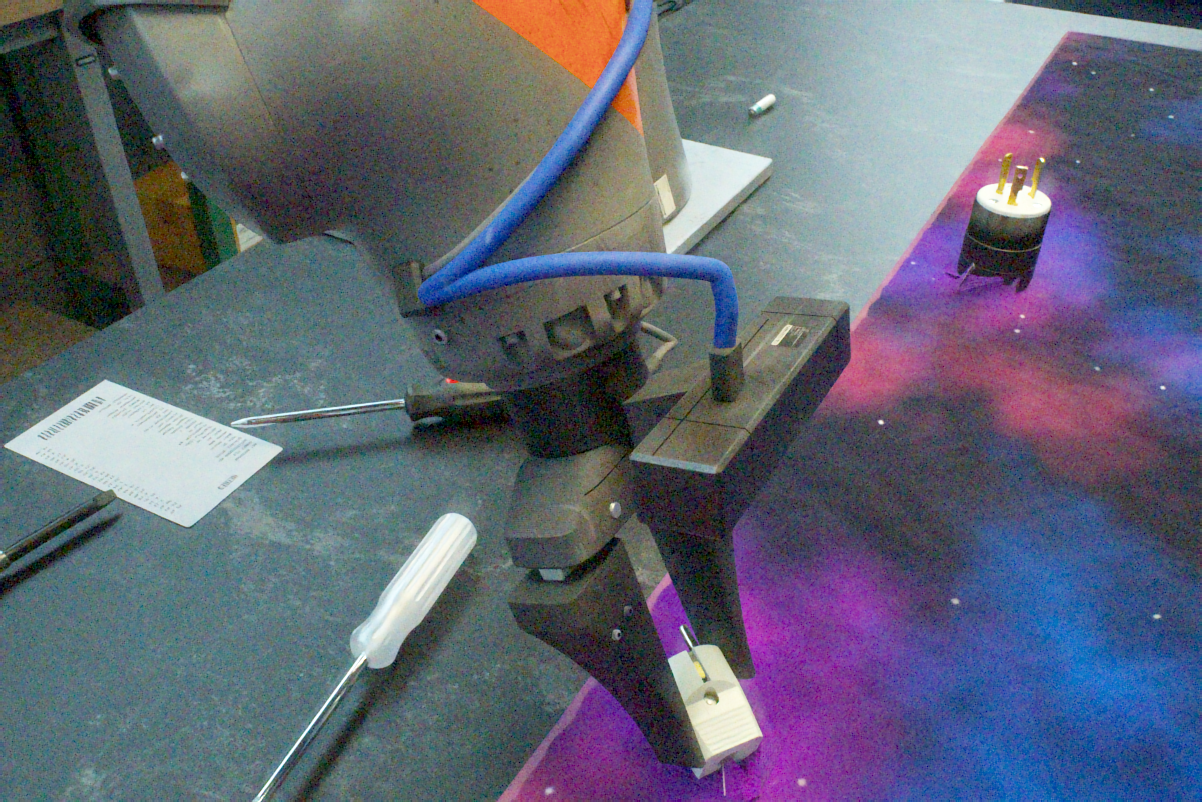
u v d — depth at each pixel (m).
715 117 1.018
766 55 1.167
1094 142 0.956
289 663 0.478
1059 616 0.496
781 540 0.539
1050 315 0.715
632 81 0.337
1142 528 0.545
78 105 1.539
